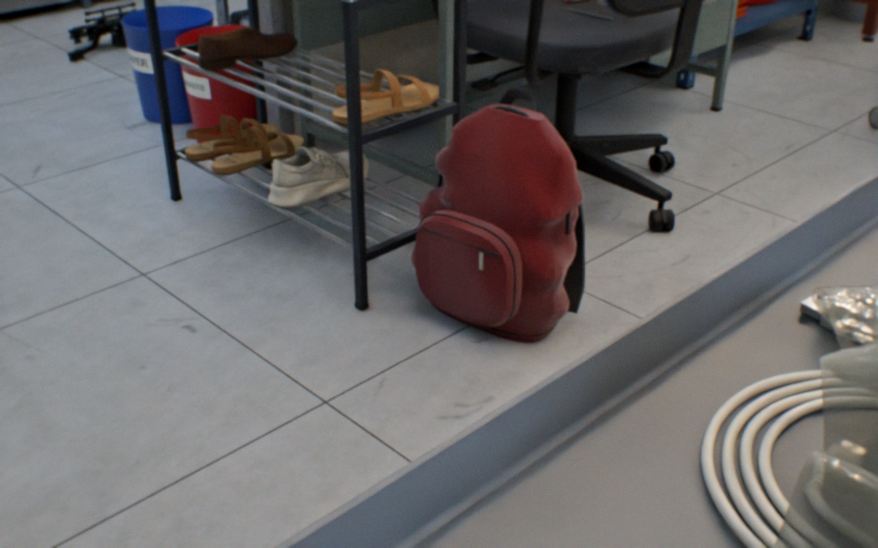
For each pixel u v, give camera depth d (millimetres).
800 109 2909
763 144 2667
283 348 1794
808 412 384
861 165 2543
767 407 384
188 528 1394
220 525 1399
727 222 2251
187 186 2415
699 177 2473
